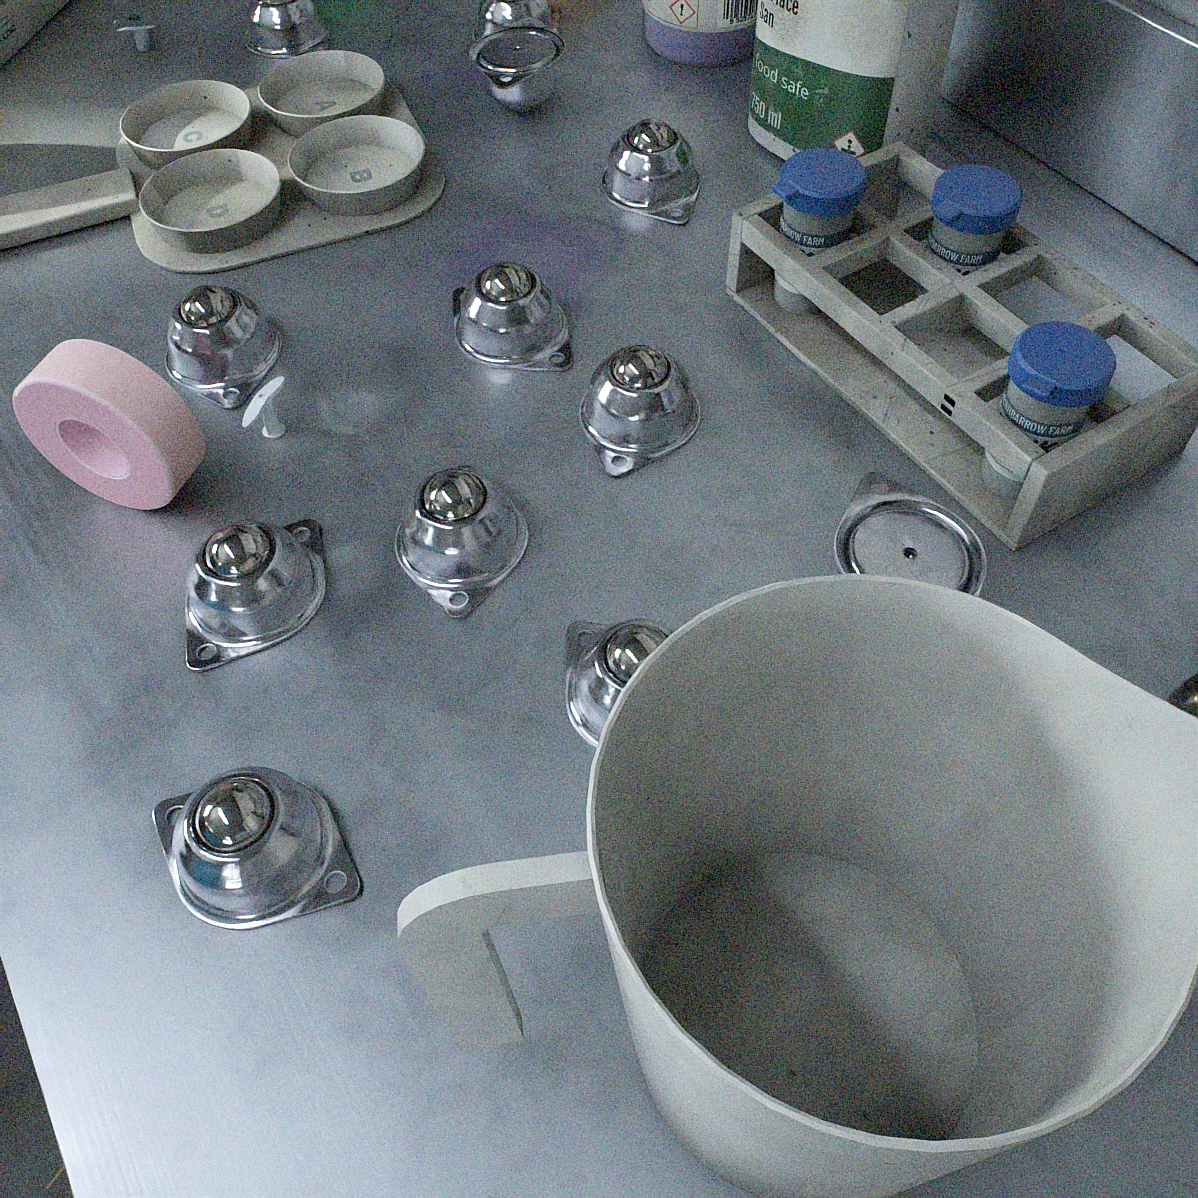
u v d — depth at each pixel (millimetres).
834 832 348
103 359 416
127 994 342
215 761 390
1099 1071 215
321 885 360
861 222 499
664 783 292
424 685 407
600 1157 312
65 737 398
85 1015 339
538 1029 333
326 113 632
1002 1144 189
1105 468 429
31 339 528
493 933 351
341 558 444
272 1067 329
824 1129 191
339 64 650
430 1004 339
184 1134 318
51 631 426
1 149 629
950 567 390
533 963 345
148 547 450
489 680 407
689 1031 328
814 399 491
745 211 500
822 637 278
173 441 427
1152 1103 316
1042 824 279
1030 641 255
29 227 566
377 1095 323
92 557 447
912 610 267
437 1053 330
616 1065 327
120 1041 334
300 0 673
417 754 390
